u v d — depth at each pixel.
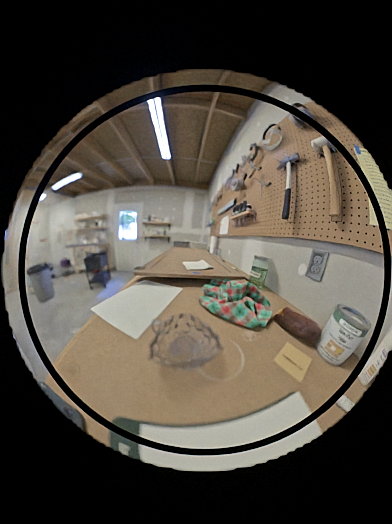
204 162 1.558
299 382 0.096
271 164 0.398
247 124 0.486
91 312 1.056
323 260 0.248
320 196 0.210
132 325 0.212
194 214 2.722
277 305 0.365
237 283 0.428
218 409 0.081
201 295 0.406
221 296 0.382
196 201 2.611
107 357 0.121
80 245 1.816
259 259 0.475
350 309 0.124
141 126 0.575
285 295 0.417
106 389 0.069
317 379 0.085
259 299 0.373
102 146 0.653
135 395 0.080
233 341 0.211
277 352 0.173
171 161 1.398
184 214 2.677
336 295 0.197
